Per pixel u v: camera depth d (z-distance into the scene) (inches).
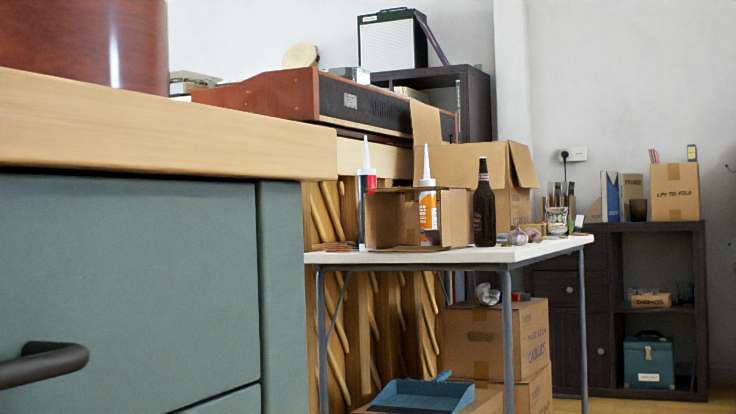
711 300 152.86
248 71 192.46
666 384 142.67
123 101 16.52
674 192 141.16
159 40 22.80
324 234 99.62
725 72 151.80
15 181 14.84
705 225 153.26
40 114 14.50
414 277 122.46
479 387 104.62
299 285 24.13
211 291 20.30
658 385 143.16
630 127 158.58
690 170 140.18
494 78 169.21
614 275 146.98
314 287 98.34
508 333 79.33
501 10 164.21
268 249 22.60
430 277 135.40
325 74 95.83
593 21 161.28
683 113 154.75
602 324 145.18
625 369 145.19
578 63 162.46
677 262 155.24
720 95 152.16
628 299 155.35
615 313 146.70
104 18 20.83
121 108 16.45
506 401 79.41
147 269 18.12
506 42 163.83
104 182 16.97
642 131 157.70
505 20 163.89
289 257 23.65
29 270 15.07
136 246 17.81
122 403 17.23
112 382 16.98
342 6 182.82
